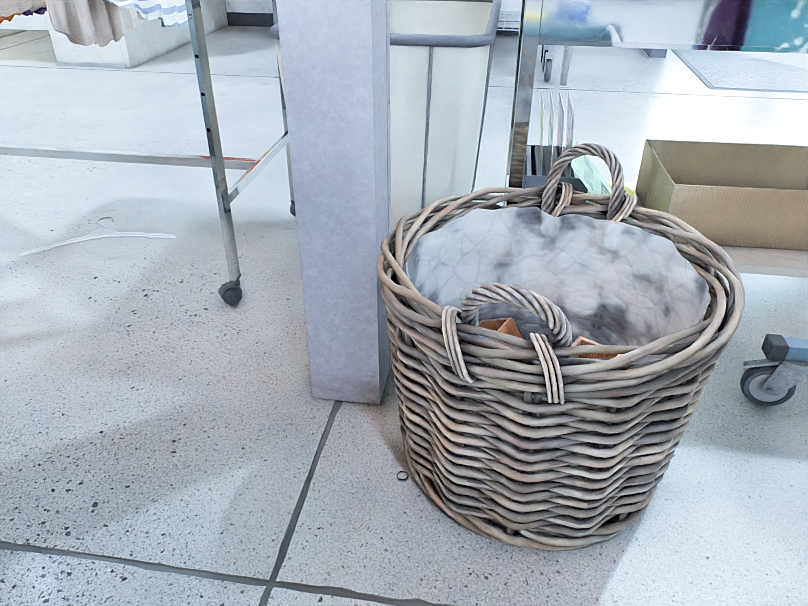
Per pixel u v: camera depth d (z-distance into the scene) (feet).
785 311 5.271
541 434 2.771
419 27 5.802
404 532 3.425
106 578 3.187
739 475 3.772
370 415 4.195
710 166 5.785
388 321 3.455
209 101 4.484
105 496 3.621
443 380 2.901
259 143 8.790
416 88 4.128
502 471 3.006
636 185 5.939
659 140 5.721
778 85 11.553
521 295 2.381
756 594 3.127
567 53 11.194
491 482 3.137
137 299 5.387
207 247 6.188
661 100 10.736
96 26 4.159
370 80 3.153
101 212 6.860
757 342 4.901
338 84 3.187
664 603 3.086
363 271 3.732
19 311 5.225
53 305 5.303
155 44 13.346
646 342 3.773
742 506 3.580
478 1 5.619
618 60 13.356
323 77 3.180
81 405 4.266
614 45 4.108
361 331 3.961
